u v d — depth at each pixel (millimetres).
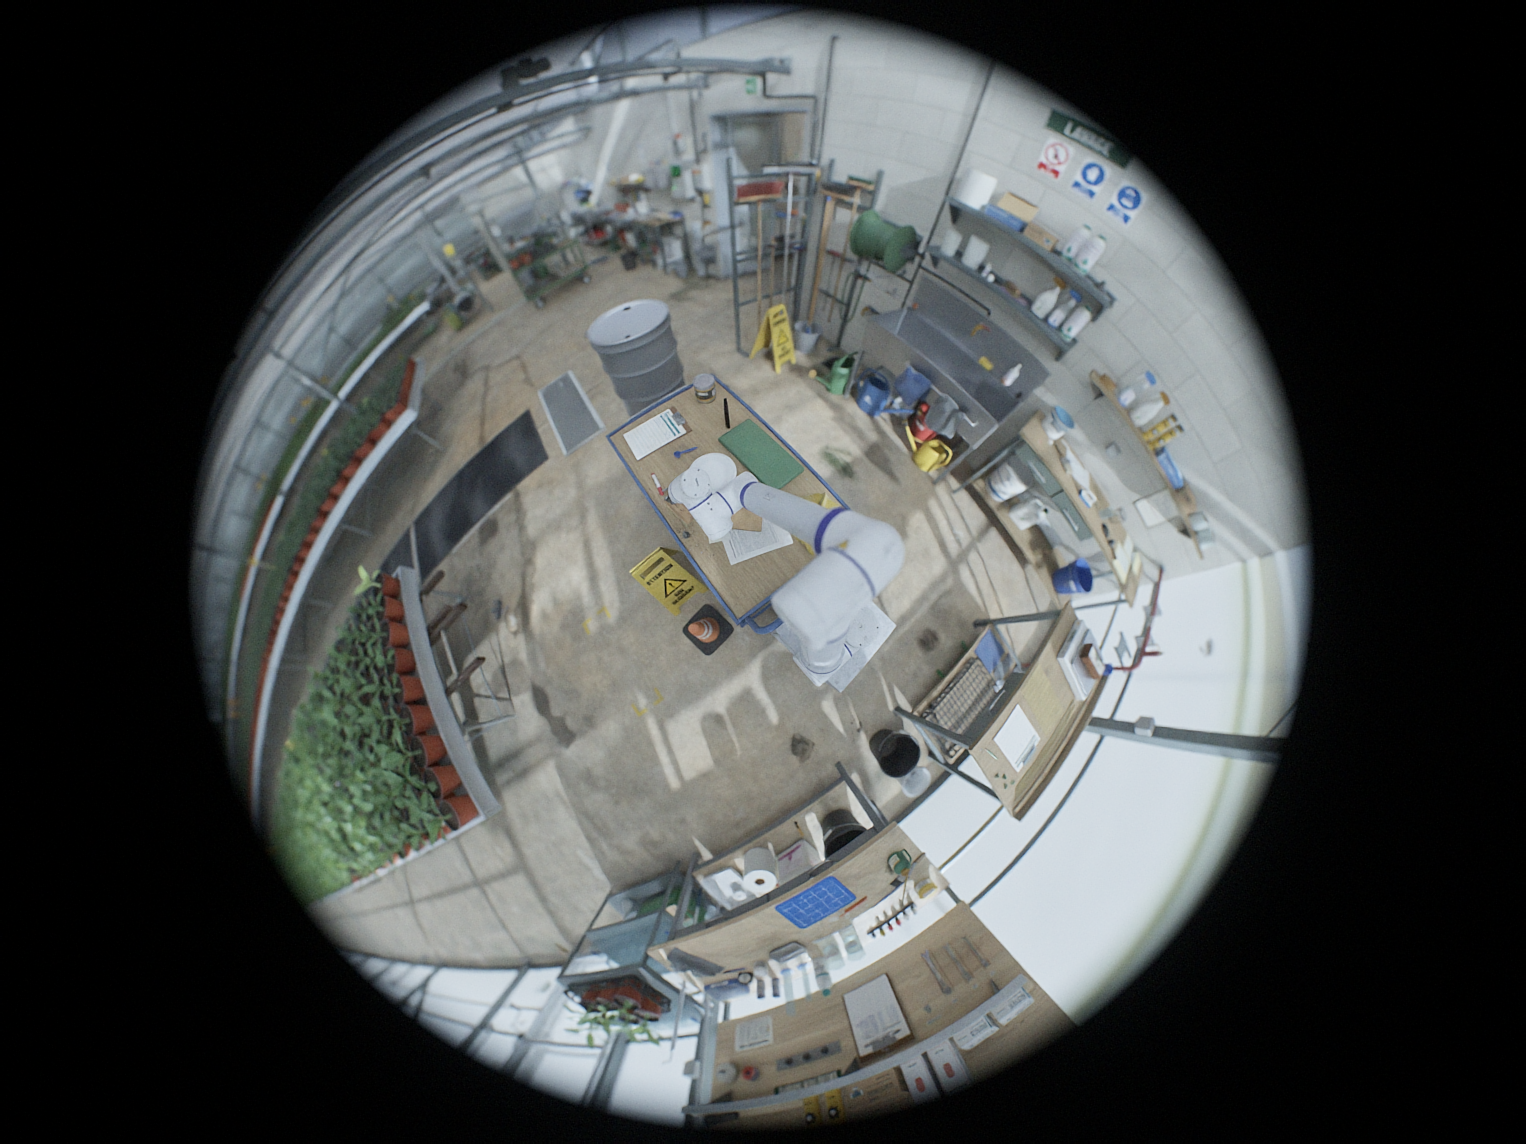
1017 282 868
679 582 1658
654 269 3177
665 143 1325
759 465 1230
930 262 1203
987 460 1910
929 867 741
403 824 573
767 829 1382
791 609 462
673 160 1444
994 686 1512
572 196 2228
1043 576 1665
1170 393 462
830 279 1946
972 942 384
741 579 1141
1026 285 837
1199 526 517
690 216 2284
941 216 873
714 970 599
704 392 1283
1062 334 803
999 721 920
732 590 1131
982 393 1585
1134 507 971
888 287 1616
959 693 1548
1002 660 1585
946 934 480
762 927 692
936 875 724
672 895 1223
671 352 1792
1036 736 880
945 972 329
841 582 466
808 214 1381
